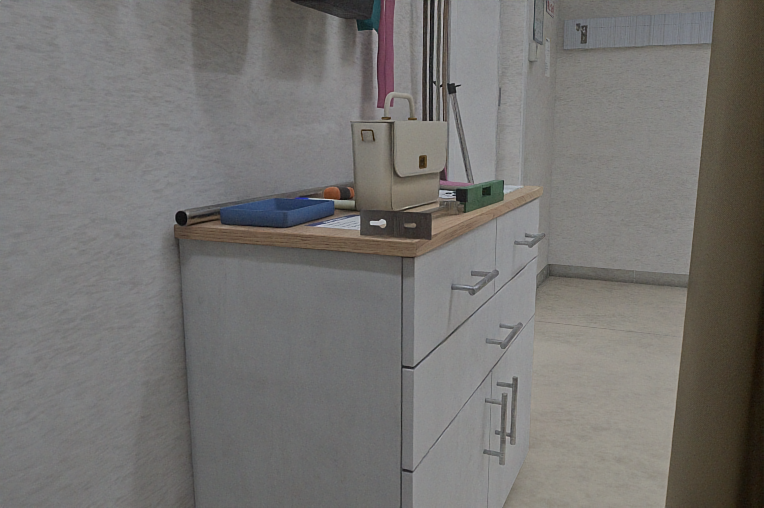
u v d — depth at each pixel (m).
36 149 0.801
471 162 3.347
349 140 1.571
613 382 2.515
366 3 1.349
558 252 4.279
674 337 3.052
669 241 4.003
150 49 0.962
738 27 0.535
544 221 4.093
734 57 0.539
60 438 0.865
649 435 2.079
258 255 0.987
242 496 1.081
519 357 1.607
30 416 0.821
